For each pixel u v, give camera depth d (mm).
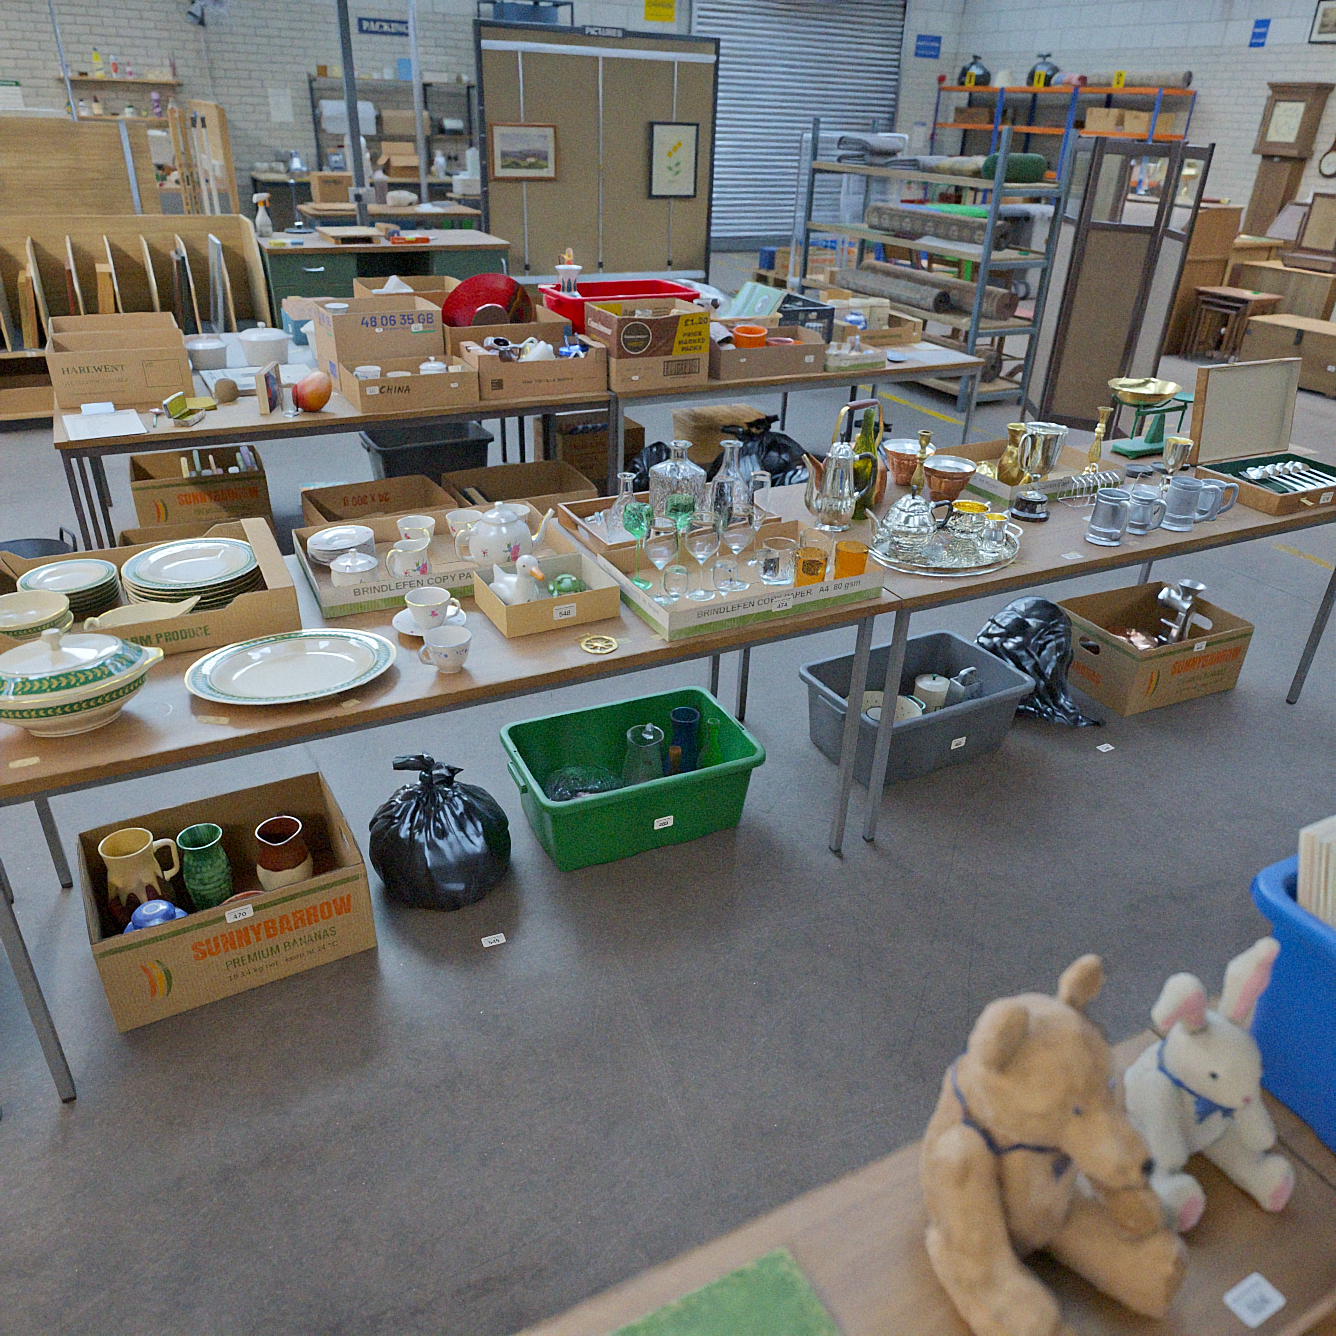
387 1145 1860
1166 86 10914
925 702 3150
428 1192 1783
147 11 9752
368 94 10885
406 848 2333
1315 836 1065
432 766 2374
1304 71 10009
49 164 5576
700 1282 943
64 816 2653
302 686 1840
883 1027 2143
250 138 10575
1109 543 2616
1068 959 2337
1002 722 3023
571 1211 1762
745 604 2115
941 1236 931
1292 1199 1039
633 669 2077
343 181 9004
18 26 9379
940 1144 881
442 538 2487
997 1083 835
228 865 2328
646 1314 905
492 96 6295
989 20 13235
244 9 10084
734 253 13356
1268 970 983
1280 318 7762
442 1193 1782
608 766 2839
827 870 2579
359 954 2268
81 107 9739
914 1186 1036
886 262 8046
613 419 3941
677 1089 1989
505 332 3900
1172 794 2928
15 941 1725
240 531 2283
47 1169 1794
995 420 6476
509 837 2477
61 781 1604
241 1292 1623
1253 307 7947
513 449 5564
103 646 1696
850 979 2258
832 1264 963
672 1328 895
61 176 5622
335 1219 1734
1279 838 2765
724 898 2473
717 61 6823
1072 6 12128
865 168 6953
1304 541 4774
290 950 2175
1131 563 2677
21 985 1765
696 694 2870
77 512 3229
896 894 2509
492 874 2414
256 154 10662
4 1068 1973
